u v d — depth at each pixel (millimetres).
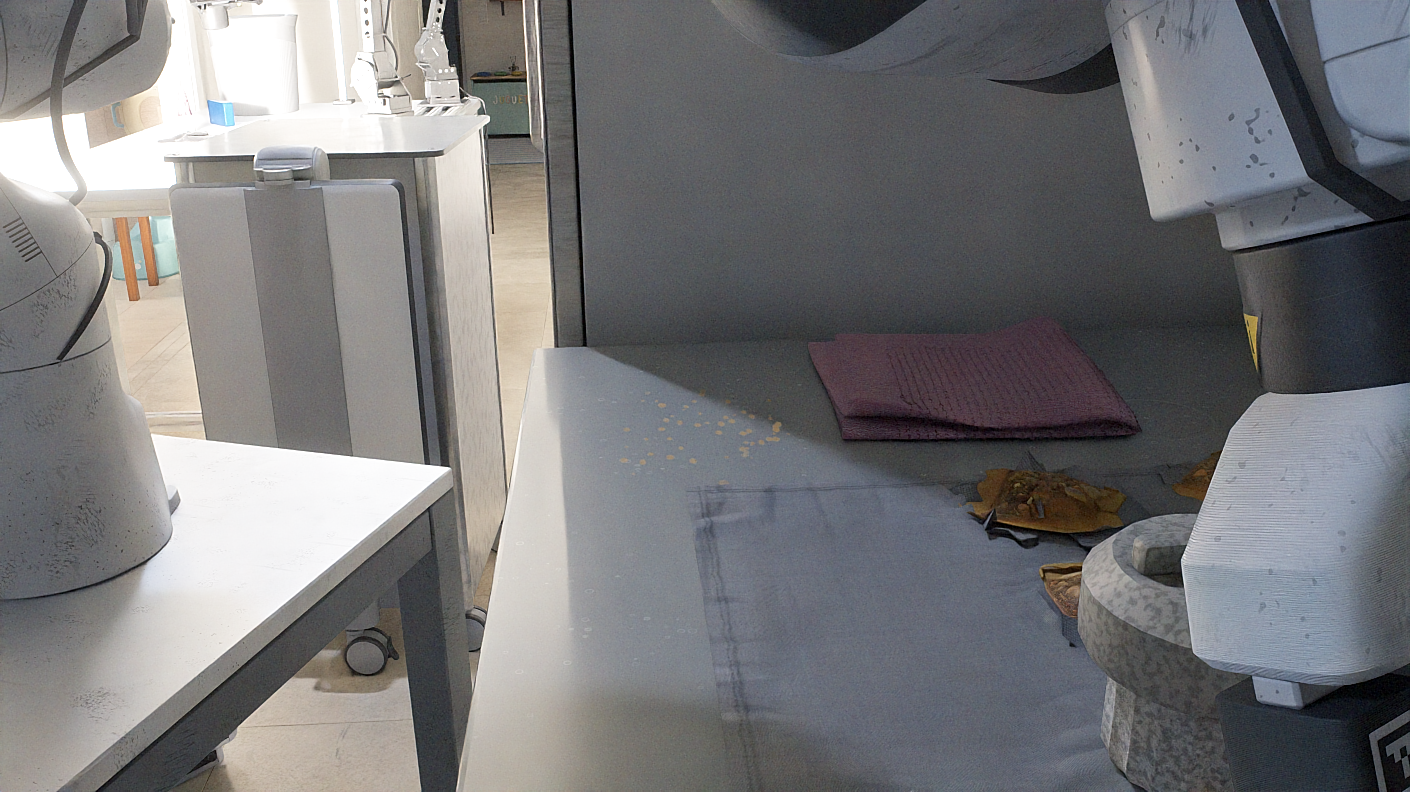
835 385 703
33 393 717
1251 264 240
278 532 821
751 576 503
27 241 694
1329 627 202
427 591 923
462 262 2076
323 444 1877
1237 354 776
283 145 1783
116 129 4852
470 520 2118
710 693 425
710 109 793
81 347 735
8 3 661
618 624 470
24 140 2837
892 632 460
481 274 2250
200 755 663
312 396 1850
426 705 961
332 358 1836
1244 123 216
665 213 813
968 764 383
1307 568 205
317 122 2194
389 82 2836
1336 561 202
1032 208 832
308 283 1792
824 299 842
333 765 1834
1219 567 221
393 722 1939
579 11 766
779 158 807
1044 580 493
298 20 4774
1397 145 201
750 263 829
